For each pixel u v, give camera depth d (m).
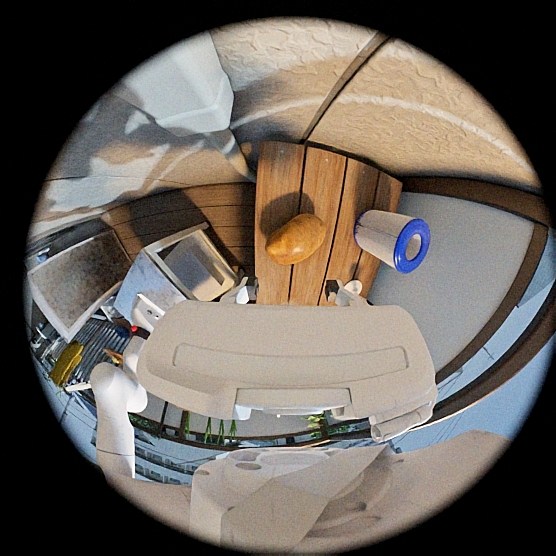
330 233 0.294
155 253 0.340
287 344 0.072
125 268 0.705
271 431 0.612
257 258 0.300
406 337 0.073
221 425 0.510
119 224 0.593
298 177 0.220
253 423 0.642
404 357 0.064
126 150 0.083
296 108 0.104
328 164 0.210
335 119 0.118
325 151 0.194
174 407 0.573
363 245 0.287
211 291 0.785
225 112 0.071
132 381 0.208
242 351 0.067
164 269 0.363
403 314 0.089
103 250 0.491
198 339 0.068
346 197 0.252
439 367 0.181
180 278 0.697
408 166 0.184
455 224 0.155
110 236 0.551
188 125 0.067
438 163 0.115
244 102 0.086
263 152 0.184
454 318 0.170
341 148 0.214
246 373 0.059
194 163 0.295
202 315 0.082
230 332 0.075
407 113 0.056
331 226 0.285
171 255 0.698
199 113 0.055
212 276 0.735
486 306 0.103
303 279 0.349
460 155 0.062
